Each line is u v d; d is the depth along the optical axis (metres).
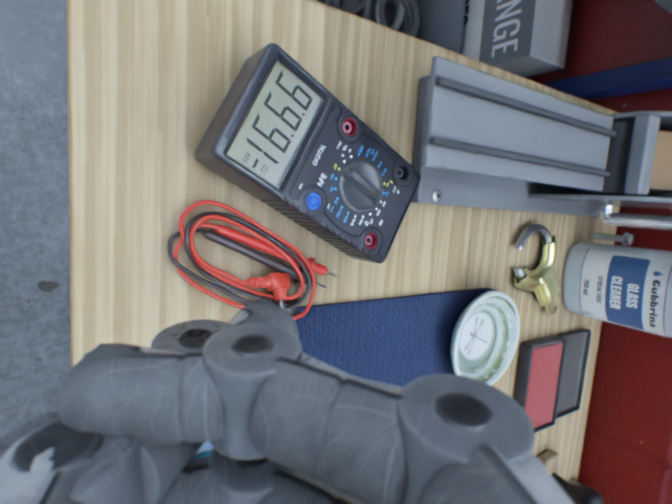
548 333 0.506
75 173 0.224
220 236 0.260
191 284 0.258
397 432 0.055
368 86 0.315
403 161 0.298
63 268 0.996
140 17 0.229
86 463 0.057
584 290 0.484
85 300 0.235
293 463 0.061
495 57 0.602
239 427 0.065
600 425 0.588
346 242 0.285
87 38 0.218
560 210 0.459
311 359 0.070
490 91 0.259
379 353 0.355
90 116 0.223
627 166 0.358
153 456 0.066
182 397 0.063
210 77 0.253
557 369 0.502
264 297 0.282
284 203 0.255
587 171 0.327
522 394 0.472
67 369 1.032
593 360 0.580
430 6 0.676
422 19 0.691
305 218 0.271
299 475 0.075
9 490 0.052
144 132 0.238
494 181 0.392
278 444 0.060
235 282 0.274
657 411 0.531
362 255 0.298
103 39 0.221
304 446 0.058
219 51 0.254
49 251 0.977
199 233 0.263
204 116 0.255
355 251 0.296
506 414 0.056
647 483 0.542
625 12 0.555
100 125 0.226
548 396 0.500
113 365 0.064
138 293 0.249
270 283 0.278
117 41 0.225
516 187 0.411
